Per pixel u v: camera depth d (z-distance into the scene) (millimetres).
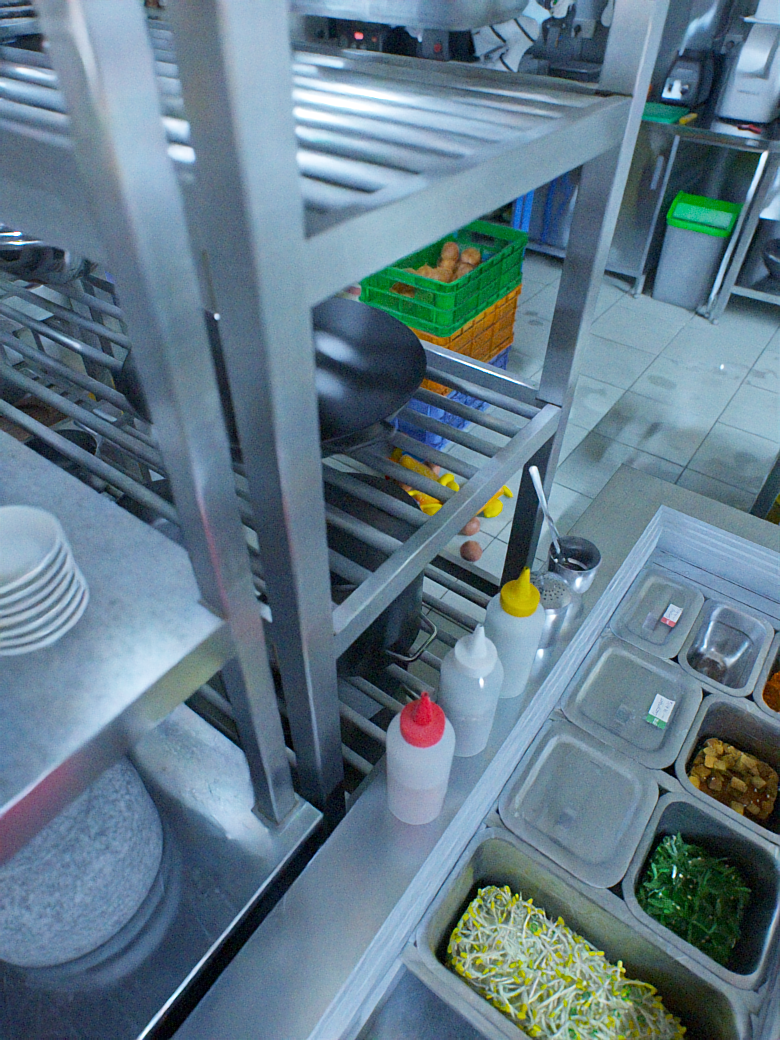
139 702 432
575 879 757
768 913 747
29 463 600
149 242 296
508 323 2674
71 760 402
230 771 772
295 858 724
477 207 494
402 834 723
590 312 818
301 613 539
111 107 258
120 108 261
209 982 669
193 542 435
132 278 307
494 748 798
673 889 793
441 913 740
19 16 810
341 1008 627
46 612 437
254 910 688
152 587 494
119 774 646
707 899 786
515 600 749
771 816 896
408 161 495
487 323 2515
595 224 734
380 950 662
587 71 3493
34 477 585
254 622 504
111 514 552
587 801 827
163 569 508
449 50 3863
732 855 820
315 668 605
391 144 507
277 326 372
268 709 585
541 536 2284
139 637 461
